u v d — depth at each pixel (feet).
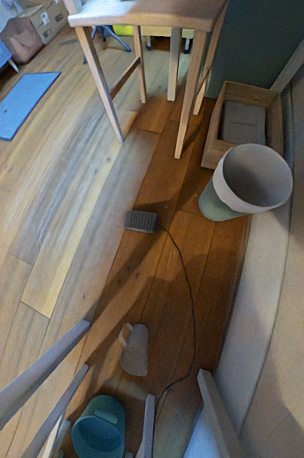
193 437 1.210
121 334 1.594
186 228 1.832
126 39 3.103
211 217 1.703
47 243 1.944
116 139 2.276
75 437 1.100
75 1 0.735
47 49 3.421
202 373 1.362
